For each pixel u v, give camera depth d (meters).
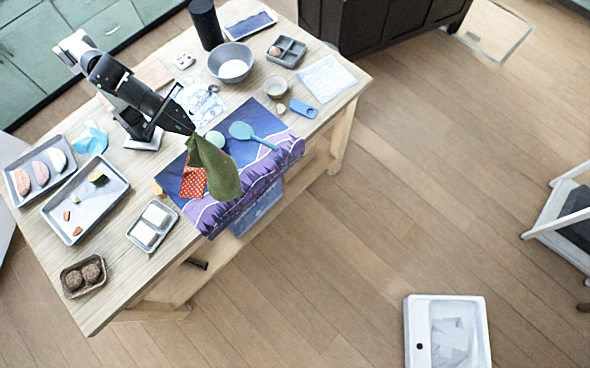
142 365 1.642
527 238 1.757
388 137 2.090
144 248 1.002
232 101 1.205
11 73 1.937
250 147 1.127
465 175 1.972
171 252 1.002
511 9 2.509
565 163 1.975
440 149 2.045
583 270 1.613
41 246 1.024
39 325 1.731
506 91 2.199
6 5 1.678
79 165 1.133
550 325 1.627
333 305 1.725
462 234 1.836
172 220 1.037
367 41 2.039
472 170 1.982
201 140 0.773
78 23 2.049
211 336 1.688
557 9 2.502
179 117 0.717
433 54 2.342
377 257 1.810
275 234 1.883
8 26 1.755
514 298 1.689
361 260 1.808
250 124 1.163
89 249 1.015
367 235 1.859
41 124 2.257
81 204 1.072
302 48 1.284
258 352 1.651
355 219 1.897
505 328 1.635
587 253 1.610
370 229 1.872
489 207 1.888
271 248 1.854
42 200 1.087
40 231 1.044
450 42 2.384
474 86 2.222
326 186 1.981
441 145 2.055
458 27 2.365
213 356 1.650
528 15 2.480
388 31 2.029
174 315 1.544
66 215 1.045
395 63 2.319
